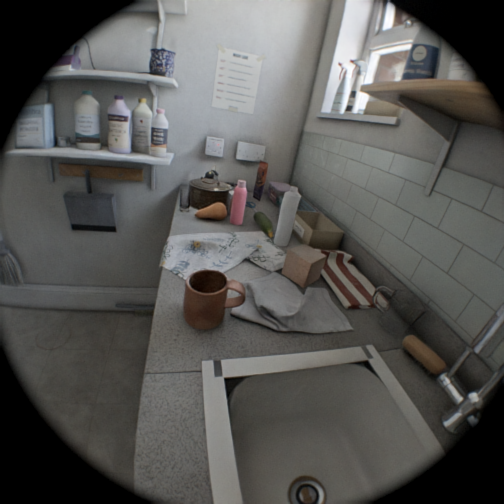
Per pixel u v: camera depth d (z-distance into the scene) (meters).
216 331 0.462
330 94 1.063
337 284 0.670
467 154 0.465
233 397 0.363
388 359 0.472
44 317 1.361
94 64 0.911
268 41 1.032
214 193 0.969
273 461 0.412
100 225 1.251
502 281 0.388
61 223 1.221
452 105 0.368
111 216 1.232
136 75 0.808
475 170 0.450
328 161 1.011
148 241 1.398
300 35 1.043
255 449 0.425
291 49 1.070
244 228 0.919
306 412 0.484
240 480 0.370
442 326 0.496
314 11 0.994
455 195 0.490
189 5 0.883
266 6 0.949
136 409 1.053
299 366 0.424
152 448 0.269
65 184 1.133
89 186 1.138
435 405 0.385
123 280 1.487
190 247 0.705
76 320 1.412
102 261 1.390
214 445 0.288
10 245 1.193
